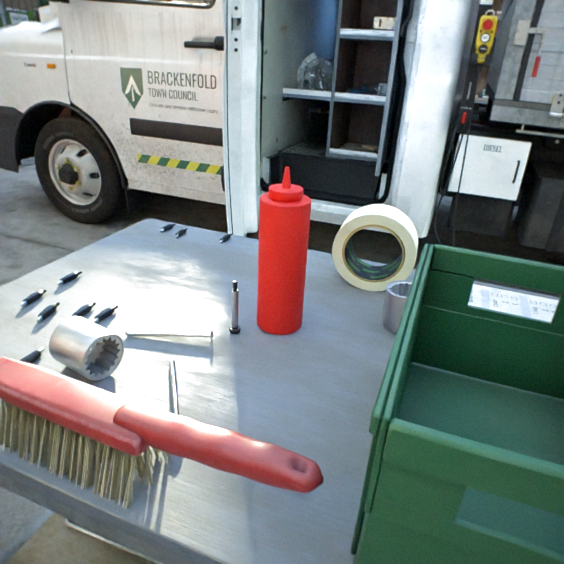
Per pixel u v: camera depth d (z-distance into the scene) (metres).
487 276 0.416
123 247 0.730
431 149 2.035
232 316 0.514
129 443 0.299
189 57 2.275
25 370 0.355
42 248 2.697
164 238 0.774
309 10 2.664
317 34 2.875
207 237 0.789
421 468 0.216
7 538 1.115
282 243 0.472
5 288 0.591
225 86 1.481
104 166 2.807
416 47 1.910
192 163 2.523
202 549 0.295
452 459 0.207
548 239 2.135
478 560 0.233
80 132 2.770
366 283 0.634
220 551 0.295
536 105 1.784
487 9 1.726
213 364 0.470
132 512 0.316
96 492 0.329
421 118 1.997
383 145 2.127
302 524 0.315
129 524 0.311
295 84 2.701
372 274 0.644
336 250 0.626
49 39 2.532
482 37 1.722
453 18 1.799
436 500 0.226
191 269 0.671
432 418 0.409
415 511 0.234
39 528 0.690
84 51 2.474
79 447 0.332
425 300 0.448
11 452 0.355
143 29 2.295
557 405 0.432
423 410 0.418
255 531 0.309
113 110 2.553
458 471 0.208
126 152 2.654
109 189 2.868
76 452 0.360
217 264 0.691
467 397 0.437
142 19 2.271
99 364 0.453
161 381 0.443
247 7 1.457
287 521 0.317
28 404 0.328
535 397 0.441
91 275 0.637
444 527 0.231
